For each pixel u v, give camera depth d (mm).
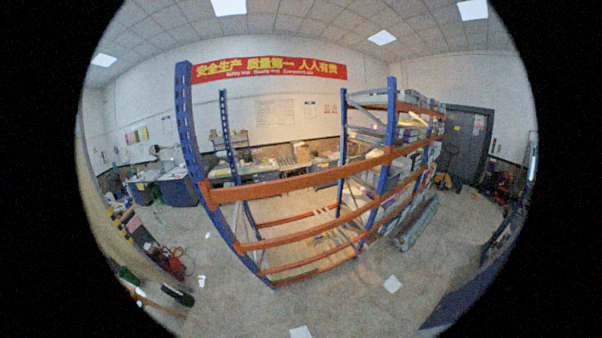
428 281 416
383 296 516
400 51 2521
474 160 1450
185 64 239
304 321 400
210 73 1966
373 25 1720
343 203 1411
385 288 600
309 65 2731
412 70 2876
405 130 917
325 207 1368
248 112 2539
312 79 2872
